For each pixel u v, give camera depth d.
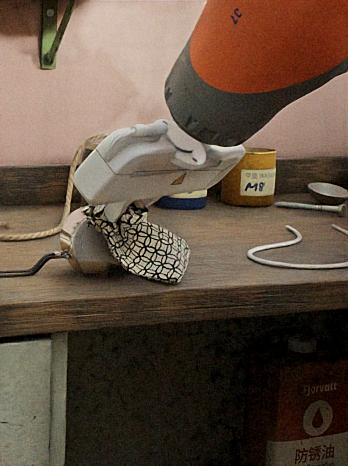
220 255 1.131
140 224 0.991
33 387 0.945
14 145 1.477
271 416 1.494
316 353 1.519
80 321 0.940
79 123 1.502
